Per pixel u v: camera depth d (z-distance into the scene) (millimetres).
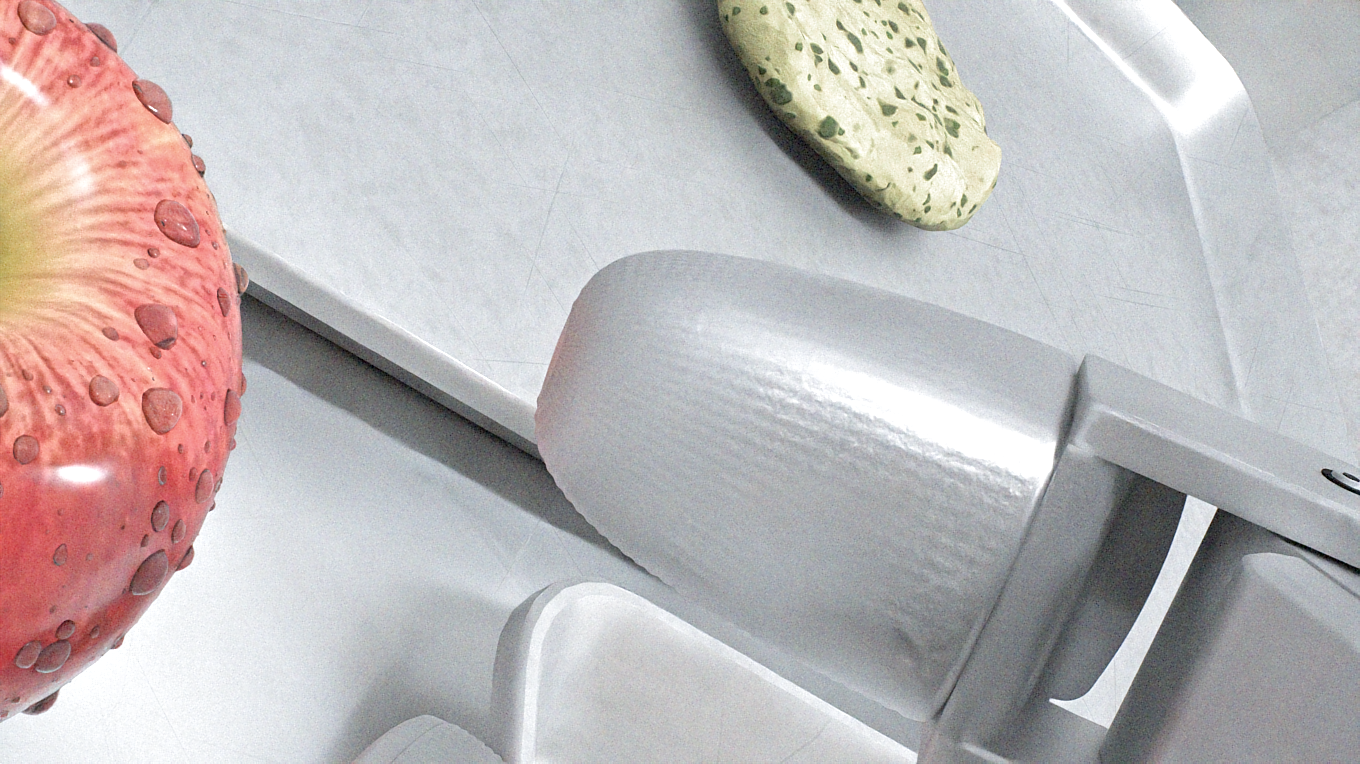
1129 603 123
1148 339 545
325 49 314
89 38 176
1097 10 625
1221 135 650
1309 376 584
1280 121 698
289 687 250
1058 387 114
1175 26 640
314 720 250
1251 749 101
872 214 443
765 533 114
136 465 160
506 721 243
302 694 251
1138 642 451
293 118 300
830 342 113
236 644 246
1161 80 650
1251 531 111
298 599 258
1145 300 558
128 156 173
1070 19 622
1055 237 525
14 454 149
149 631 236
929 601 112
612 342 118
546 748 276
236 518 256
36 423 151
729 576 116
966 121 452
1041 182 535
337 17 321
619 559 315
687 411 115
